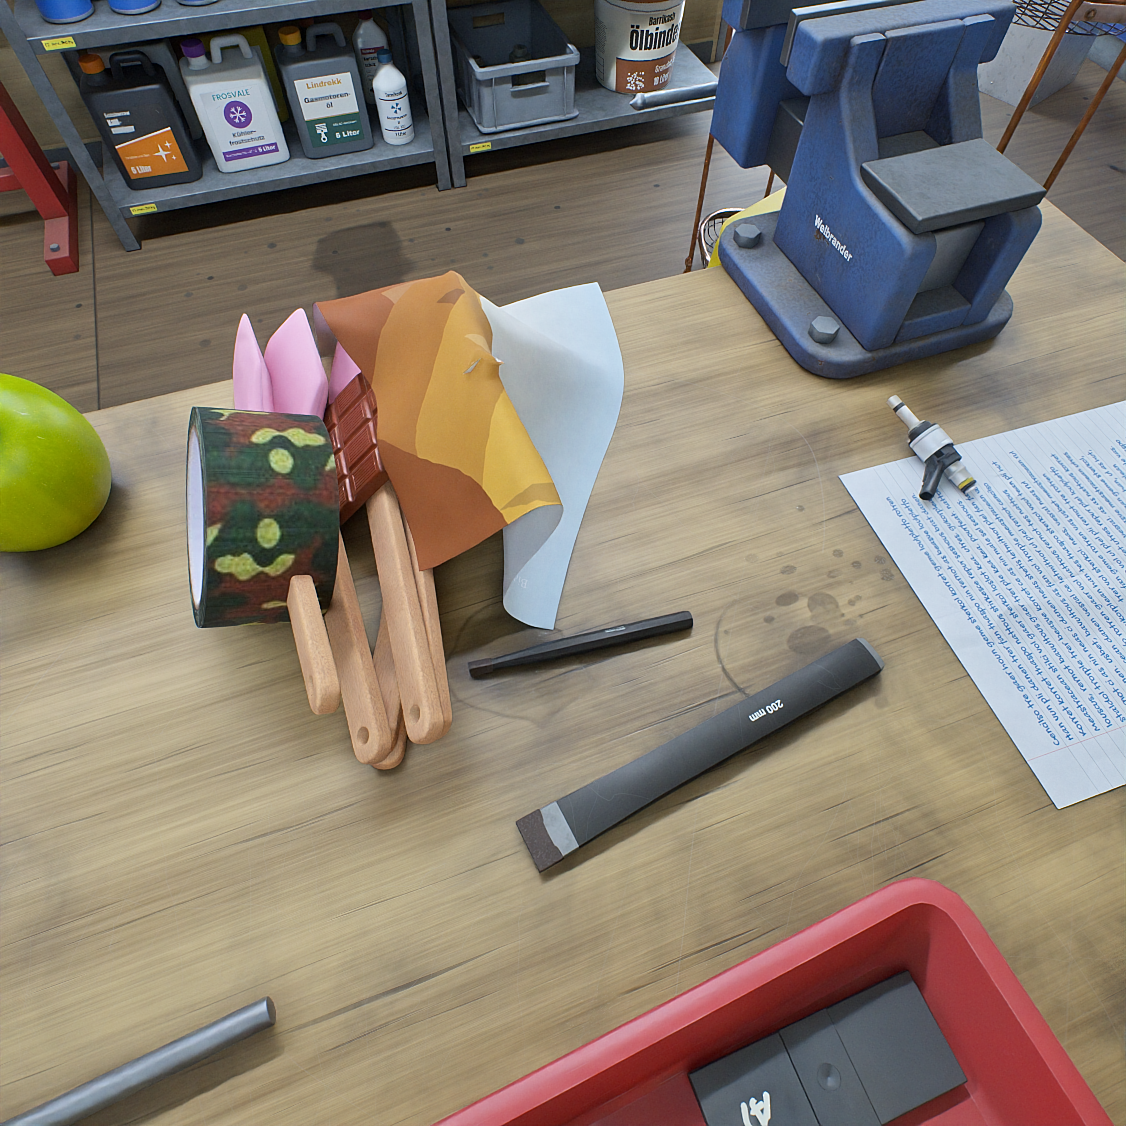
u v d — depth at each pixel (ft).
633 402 1.583
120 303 6.074
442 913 1.040
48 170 6.291
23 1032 0.958
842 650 1.229
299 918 1.034
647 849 1.091
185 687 1.218
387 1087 0.932
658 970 1.006
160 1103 0.920
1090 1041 0.969
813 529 1.409
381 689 1.151
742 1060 0.925
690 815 1.118
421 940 1.022
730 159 7.380
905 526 1.412
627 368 1.639
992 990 0.892
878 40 1.369
